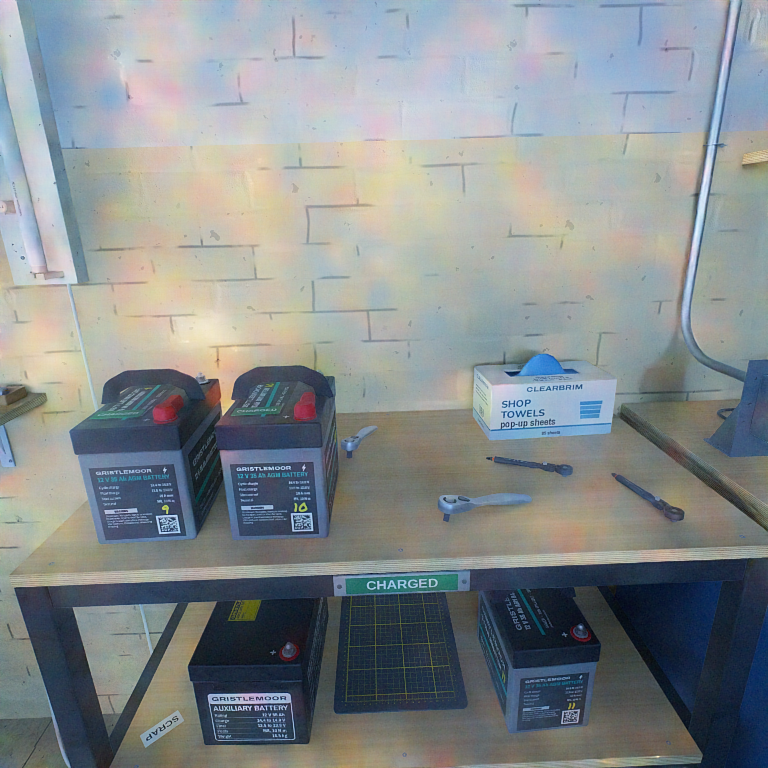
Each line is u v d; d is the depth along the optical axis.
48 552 0.625
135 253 0.956
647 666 0.871
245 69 0.864
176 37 0.847
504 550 0.603
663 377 1.063
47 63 0.854
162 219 0.938
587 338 1.032
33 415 1.054
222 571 0.590
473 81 0.879
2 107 0.793
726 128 0.913
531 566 0.599
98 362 1.021
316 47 0.857
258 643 0.724
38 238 0.863
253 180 0.921
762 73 0.886
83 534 0.660
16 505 1.120
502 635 0.745
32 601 0.597
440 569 0.597
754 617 0.633
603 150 0.920
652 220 0.961
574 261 0.982
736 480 0.747
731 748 0.811
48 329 0.998
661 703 0.785
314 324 1.008
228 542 0.634
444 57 0.866
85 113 0.879
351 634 0.933
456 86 0.881
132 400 0.680
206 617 0.987
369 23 0.848
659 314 1.020
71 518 0.698
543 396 0.891
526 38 0.860
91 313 0.990
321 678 0.846
